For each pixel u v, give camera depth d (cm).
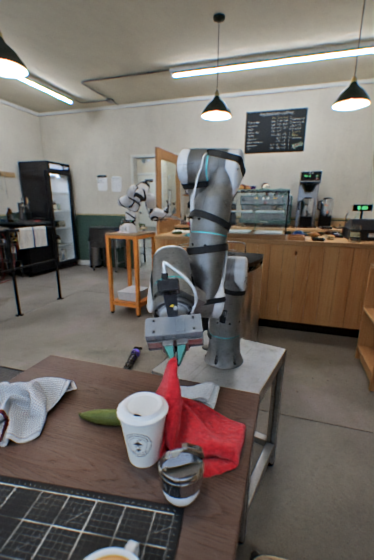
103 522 46.6
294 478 139.0
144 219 865.5
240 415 71.1
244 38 311.4
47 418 69.6
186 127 497.7
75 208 601.4
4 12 271.9
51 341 276.0
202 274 82.0
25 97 488.2
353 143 433.2
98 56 351.4
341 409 186.5
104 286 463.0
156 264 75.8
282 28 293.3
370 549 110.5
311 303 289.4
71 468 56.5
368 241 276.8
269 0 253.5
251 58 350.2
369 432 167.7
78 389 80.6
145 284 476.4
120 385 82.5
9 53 187.7
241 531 109.3
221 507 49.4
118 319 330.2
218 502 50.2
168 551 42.8
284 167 468.3
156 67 378.4
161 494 51.5
